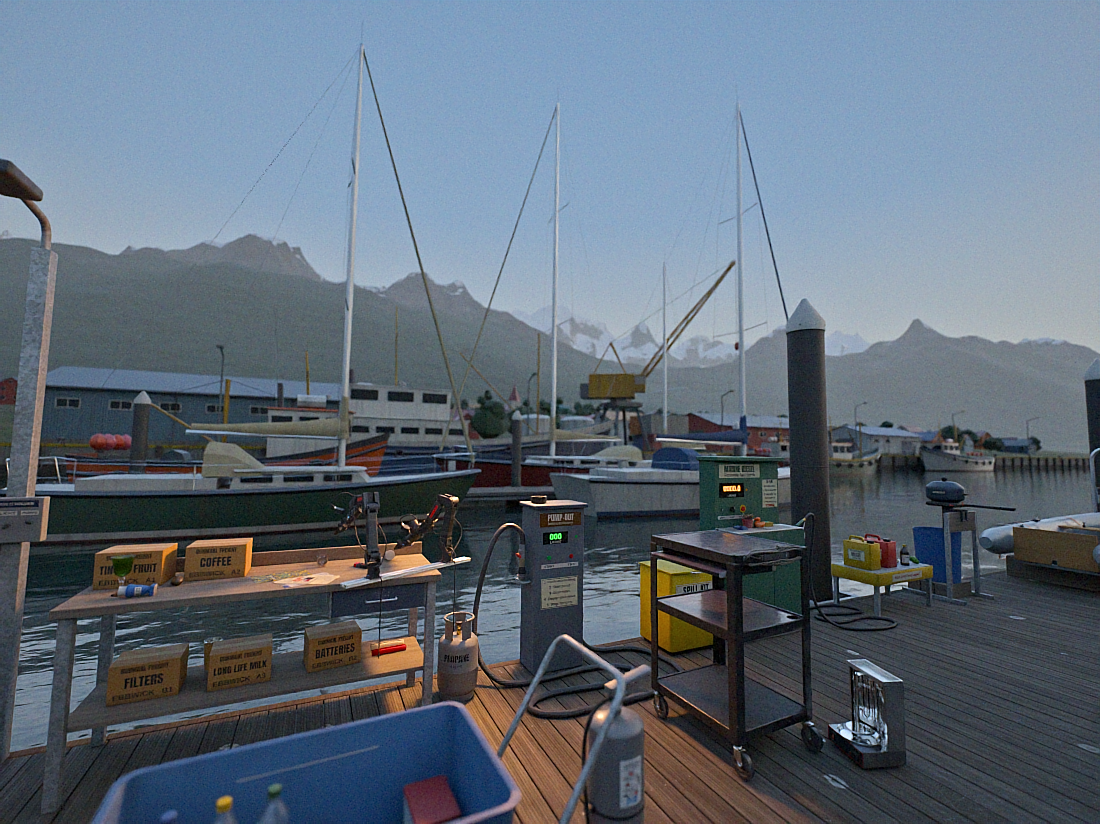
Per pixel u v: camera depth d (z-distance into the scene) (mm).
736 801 2235
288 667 2796
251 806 1475
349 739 1618
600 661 1668
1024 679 3501
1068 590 5862
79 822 2055
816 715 2979
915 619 4749
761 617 2724
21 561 2498
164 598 2330
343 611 2645
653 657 2987
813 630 4413
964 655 3908
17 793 2219
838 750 2630
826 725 2870
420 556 3314
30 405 2544
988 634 4380
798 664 3696
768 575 4199
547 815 2131
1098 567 5509
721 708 2668
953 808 2209
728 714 2608
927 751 2632
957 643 4155
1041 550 5942
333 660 2799
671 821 2108
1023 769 2492
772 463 4685
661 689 2915
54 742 2127
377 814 1623
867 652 3939
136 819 1353
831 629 4444
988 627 4555
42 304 2590
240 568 2725
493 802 1410
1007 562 6579
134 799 1355
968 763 2534
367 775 1627
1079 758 2590
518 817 2129
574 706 3042
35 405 2553
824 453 5687
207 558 2668
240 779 1472
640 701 3115
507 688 3260
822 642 4135
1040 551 5950
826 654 3887
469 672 3093
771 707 2685
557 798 2237
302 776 1544
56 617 2138
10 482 2493
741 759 2406
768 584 4192
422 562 3141
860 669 2654
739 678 2439
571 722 2864
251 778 1485
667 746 2644
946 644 4129
